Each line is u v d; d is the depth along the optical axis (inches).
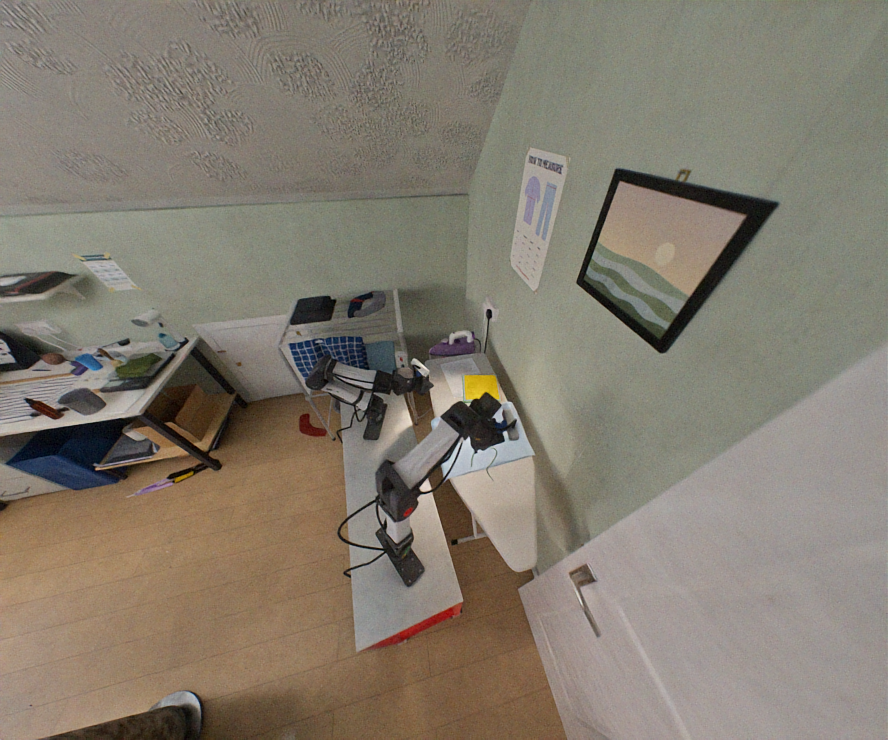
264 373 88.86
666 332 20.55
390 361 78.06
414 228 68.31
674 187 18.38
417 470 22.70
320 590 58.01
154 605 56.21
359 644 28.20
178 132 40.87
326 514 69.02
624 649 24.82
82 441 68.55
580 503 37.42
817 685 11.82
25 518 68.25
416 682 48.64
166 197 53.95
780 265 14.33
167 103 36.62
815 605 11.47
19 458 63.80
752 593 13.87
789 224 13.78
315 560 61.91
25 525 67.09
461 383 55.49
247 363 84.78
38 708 46.47
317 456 80.69
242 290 69.74
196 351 75.52
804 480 11.01
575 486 38.03
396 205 63.91
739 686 15.16
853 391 9.40
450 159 54.66
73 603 56.43
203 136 42.11
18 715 45.92
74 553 62.83
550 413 42.02
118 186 49.47
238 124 41.02
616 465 29.12
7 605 56.18
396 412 50.11
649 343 22.16
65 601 56.65
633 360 24.76
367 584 31.80
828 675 11.41
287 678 48.97
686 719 19.28
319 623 54.26
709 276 17.13
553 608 39.95
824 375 13.39
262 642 52.30
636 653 23.26
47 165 43.25
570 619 35.53
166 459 79.85
